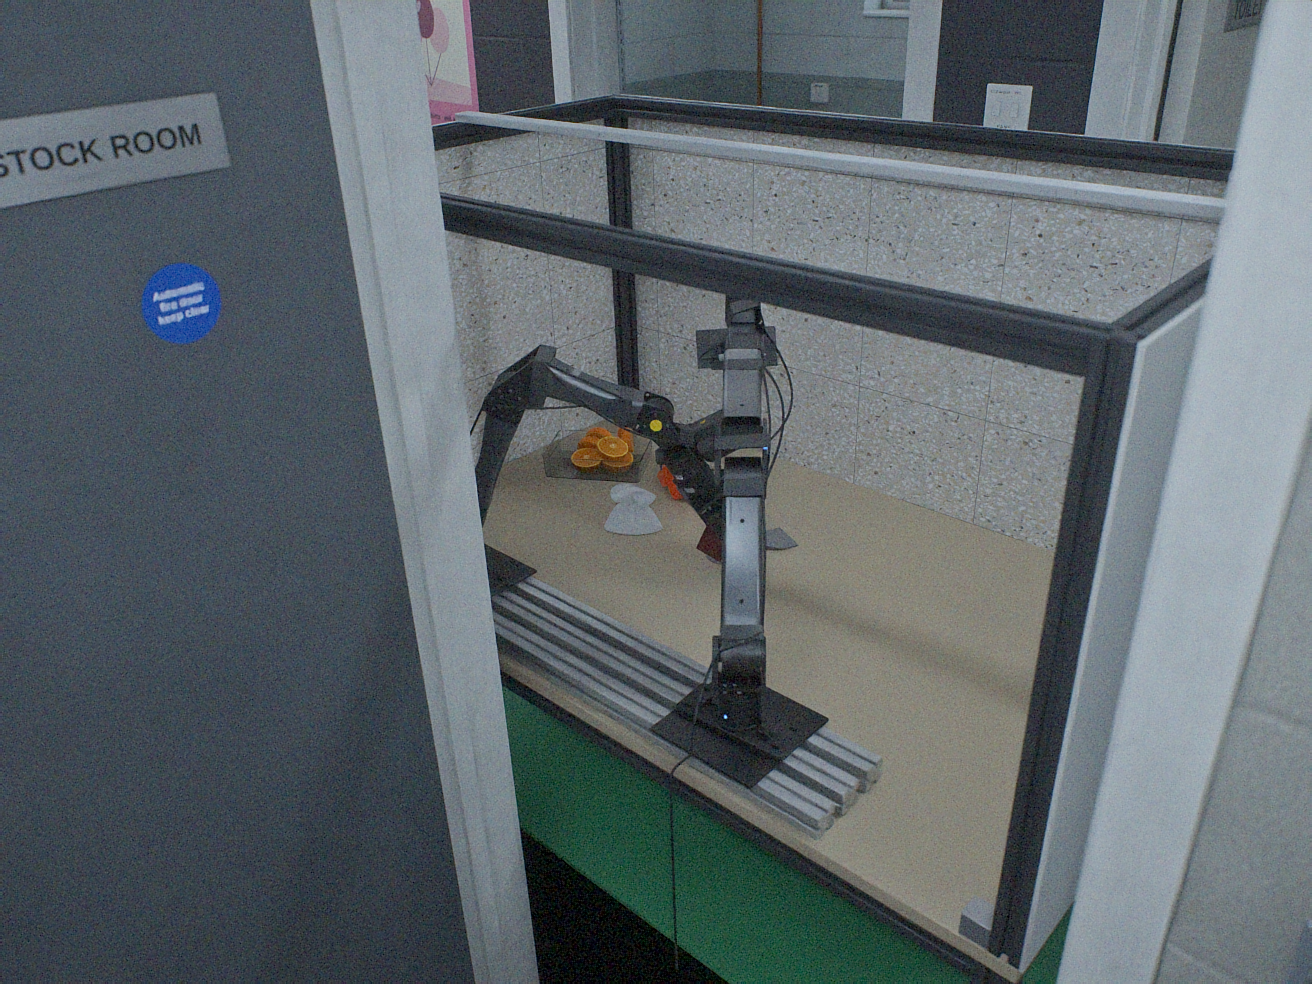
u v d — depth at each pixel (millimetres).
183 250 1033
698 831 2085
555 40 2664
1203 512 627
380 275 1254
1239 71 2072
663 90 5343
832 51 5080
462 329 2267
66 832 1118
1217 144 2101
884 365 2162
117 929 1200
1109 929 790
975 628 1834
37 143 908
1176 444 637
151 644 1129
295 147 1088
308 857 1385
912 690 1691
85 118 931
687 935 1868
